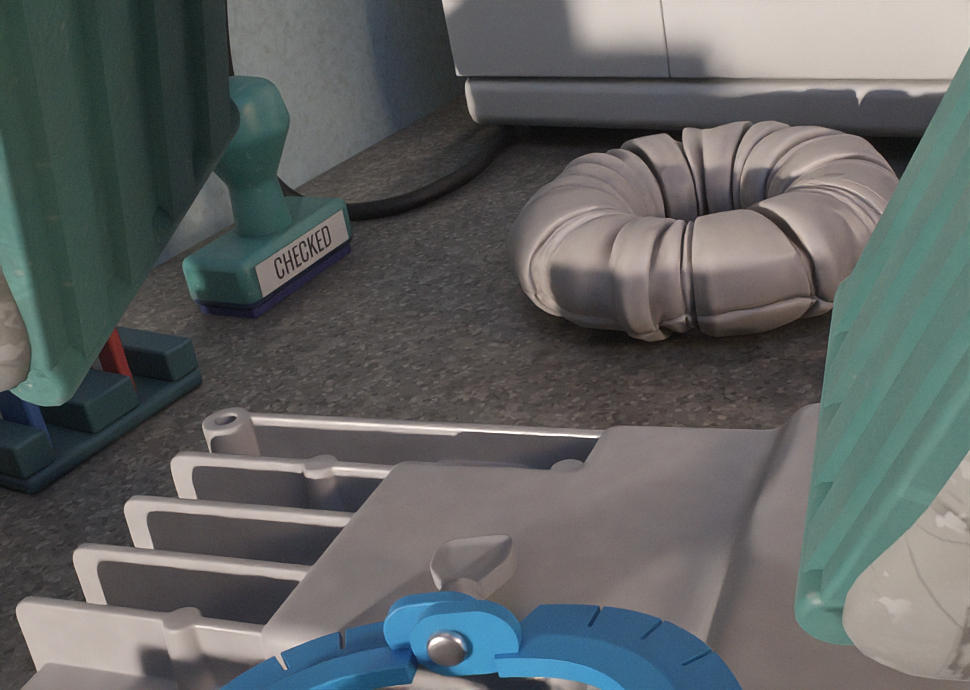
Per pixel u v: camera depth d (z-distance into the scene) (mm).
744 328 329
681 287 326
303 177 519
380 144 543
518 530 214
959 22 392
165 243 78
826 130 379
